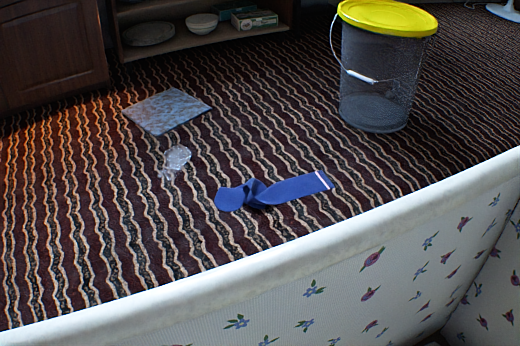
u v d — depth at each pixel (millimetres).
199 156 1258
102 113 1458
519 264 298
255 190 1133
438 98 1553
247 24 1819
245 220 1058
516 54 2016
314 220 1057
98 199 1111
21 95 1406
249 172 1201
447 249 274
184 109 1457
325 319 245
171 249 982
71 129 1382
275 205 1099
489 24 2399
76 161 1242
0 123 1434
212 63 1755
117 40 1556
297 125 1385
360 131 1362
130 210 1080
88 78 1507
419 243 243
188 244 995
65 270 918
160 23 1824
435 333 425
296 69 1708
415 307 321
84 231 1018
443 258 281
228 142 1312
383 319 298
